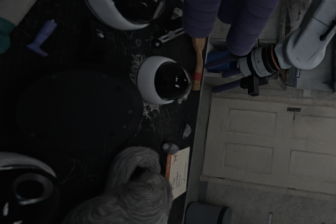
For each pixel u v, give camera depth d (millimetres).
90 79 291
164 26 506
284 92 2238
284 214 2062
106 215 313
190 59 643
